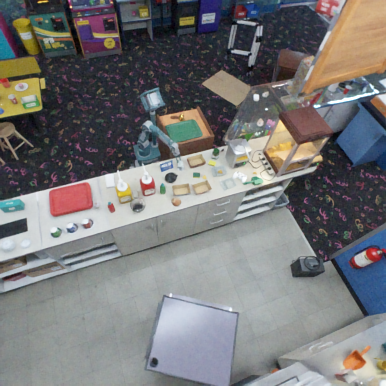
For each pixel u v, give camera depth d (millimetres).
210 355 2118
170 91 5186
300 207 4068
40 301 3193
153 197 2859
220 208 3172
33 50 5430
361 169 4516
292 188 4232
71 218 2682
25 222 2622
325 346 2551
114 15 4976
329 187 4287
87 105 4865
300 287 3468
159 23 6294
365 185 4353
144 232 3006
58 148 4341
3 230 2571
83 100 4923
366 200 4208
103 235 2760
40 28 4941
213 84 5360
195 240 3702
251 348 3085
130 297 3281
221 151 3230
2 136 3836
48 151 4299
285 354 2956
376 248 2796
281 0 6978
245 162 3081
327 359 2286
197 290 3372
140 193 2873
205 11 5806
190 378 2033
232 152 2933
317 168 4465
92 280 3352
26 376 2820
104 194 2840
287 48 6191
